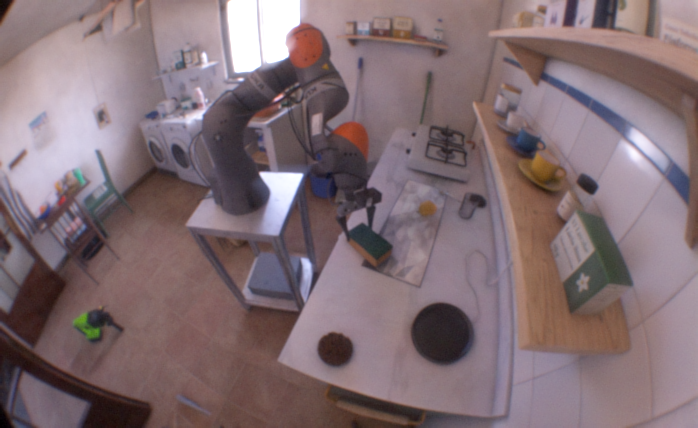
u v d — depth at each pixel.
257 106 0.735
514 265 0.285
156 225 1.981
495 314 0.626
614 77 0.224
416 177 1.134
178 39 1.830
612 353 0.162
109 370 0.866
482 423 0.442
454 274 0.738
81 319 0.850
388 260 0.772
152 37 1.820
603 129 0.306
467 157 1.173
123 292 1.377
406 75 1.651
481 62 1.384
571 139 0.436
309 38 0.570
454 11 1.196
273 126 1.802
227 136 0.707
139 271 1.561
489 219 0.938
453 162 1.120
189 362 1.130
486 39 1.254
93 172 1.714
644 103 0.174
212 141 0.696
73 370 0.679
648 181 0.183
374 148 2.196
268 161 2.088
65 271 1.310
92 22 0.861
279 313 1.487
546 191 0.394
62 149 1.185
